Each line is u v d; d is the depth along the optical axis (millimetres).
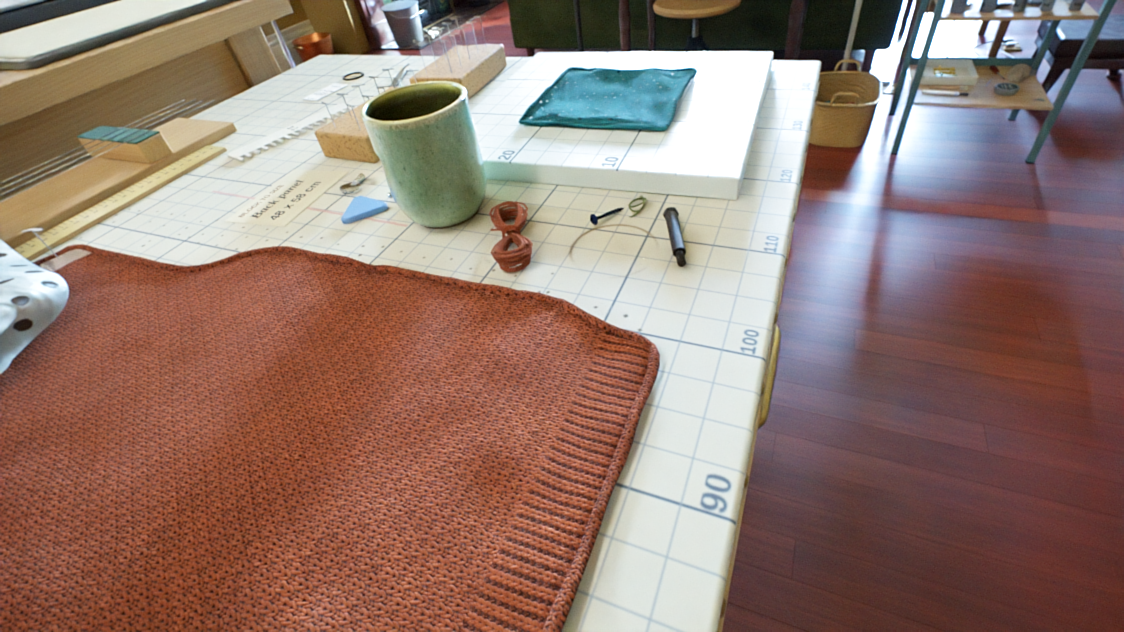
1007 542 945
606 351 310
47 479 286
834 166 1966
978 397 1171
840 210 1754
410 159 386
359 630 211
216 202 527
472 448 269
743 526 1019
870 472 1071
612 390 288
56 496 276
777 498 1053
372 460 271
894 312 1388
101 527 261
